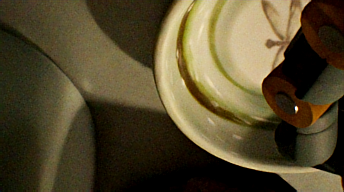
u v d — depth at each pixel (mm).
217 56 262
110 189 318
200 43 257
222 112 273
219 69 265
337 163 178
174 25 238
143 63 276
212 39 257
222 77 267
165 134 298
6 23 267
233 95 272
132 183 316
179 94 259
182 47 253
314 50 138
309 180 311
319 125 161
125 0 260
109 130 297
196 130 266
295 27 254
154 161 307
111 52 274
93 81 282
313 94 149
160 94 255
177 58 254
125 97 287
